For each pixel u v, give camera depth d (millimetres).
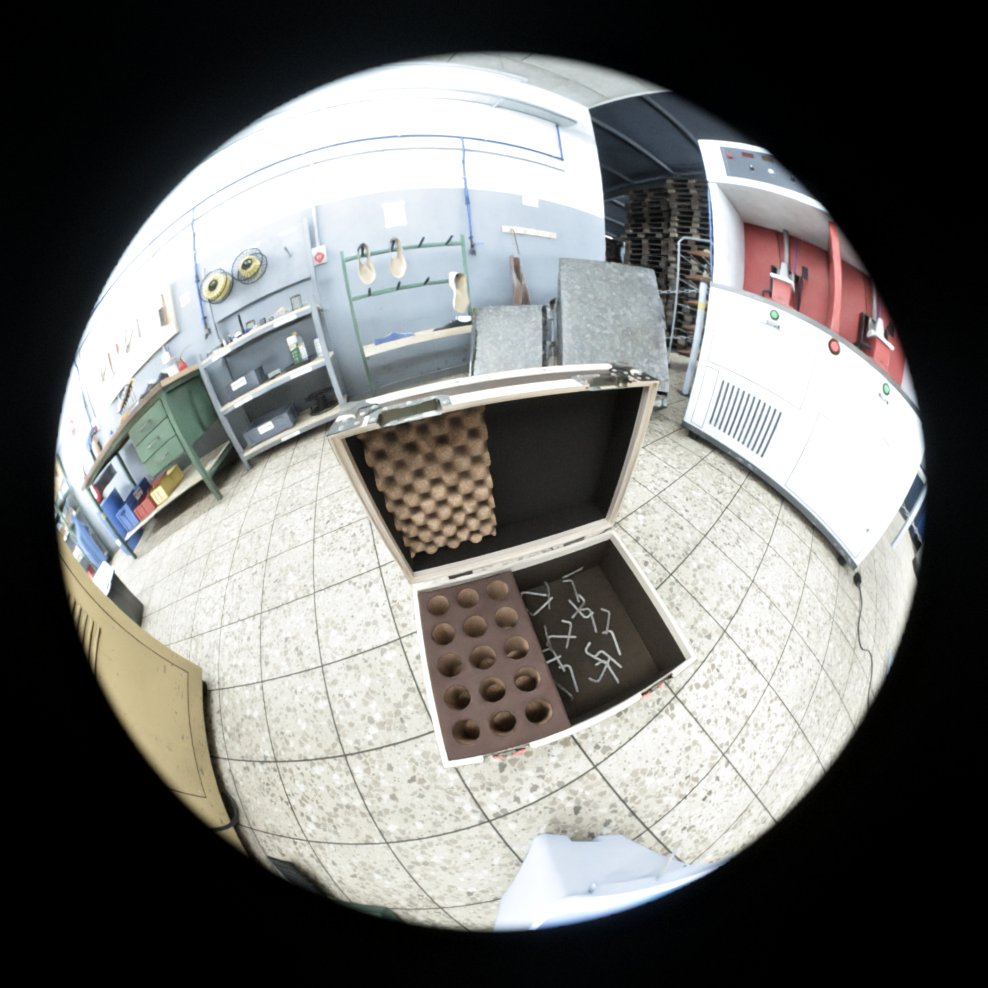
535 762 332
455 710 322
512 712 315
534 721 376
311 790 219
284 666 471
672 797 180
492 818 232
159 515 1071
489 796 277
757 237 384
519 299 1816
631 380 332
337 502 984
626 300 912
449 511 489
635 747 314
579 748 343
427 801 262
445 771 323
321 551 789
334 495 1021
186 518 996
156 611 443
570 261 923
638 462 1030
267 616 582
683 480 919
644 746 309
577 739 360
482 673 368
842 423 308
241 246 640
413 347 1871
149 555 709
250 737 270
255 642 506
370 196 908
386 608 633
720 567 600
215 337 905
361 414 299
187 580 633
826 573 401
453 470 440
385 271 1384
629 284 888
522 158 974
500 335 1486
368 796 249
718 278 600
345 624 591
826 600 331
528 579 597
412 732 391
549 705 327
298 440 1542
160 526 950
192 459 863
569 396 419
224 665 413
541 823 213
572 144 874
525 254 1716
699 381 957
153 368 619
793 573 482
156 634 357
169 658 218
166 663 195
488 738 283
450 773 320
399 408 303
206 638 461
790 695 210
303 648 523
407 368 1955
